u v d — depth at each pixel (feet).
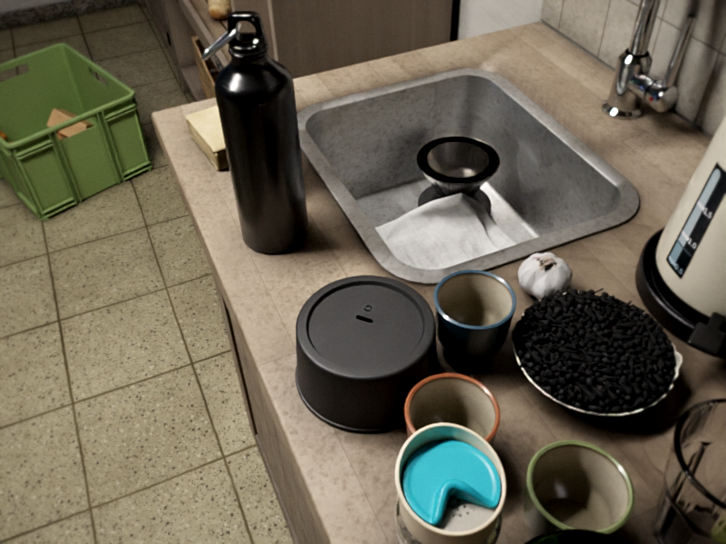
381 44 4.409
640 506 1.756
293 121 2.181
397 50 4.484
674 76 2.753
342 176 3.400
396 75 3.360
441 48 3.546
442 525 1.365
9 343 6.120
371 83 3.312
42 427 5.483
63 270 6.773
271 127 2.119
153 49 10.071
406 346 1.880
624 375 1.894
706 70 2.838
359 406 1.863
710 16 2.743
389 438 1.918
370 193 3.527
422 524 1.356
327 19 4.151
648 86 2.839
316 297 2.005
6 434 5.446
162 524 4.877
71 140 7.088
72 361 5.953
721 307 2.018
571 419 1.945
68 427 5.476
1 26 10.658
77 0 10.856
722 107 2.820
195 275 6.670
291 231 2.421
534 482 1.691
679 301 2.123
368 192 3.523
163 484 5.098
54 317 6.328
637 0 3.069
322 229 2.559
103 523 4.895
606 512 1.683
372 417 1.892
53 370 5.889
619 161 2.808
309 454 1.889
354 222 2.564
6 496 5.066
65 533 4.850
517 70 3.362
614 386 1.866
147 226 7.215
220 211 2.651
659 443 1.882
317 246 2.493
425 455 1.465
